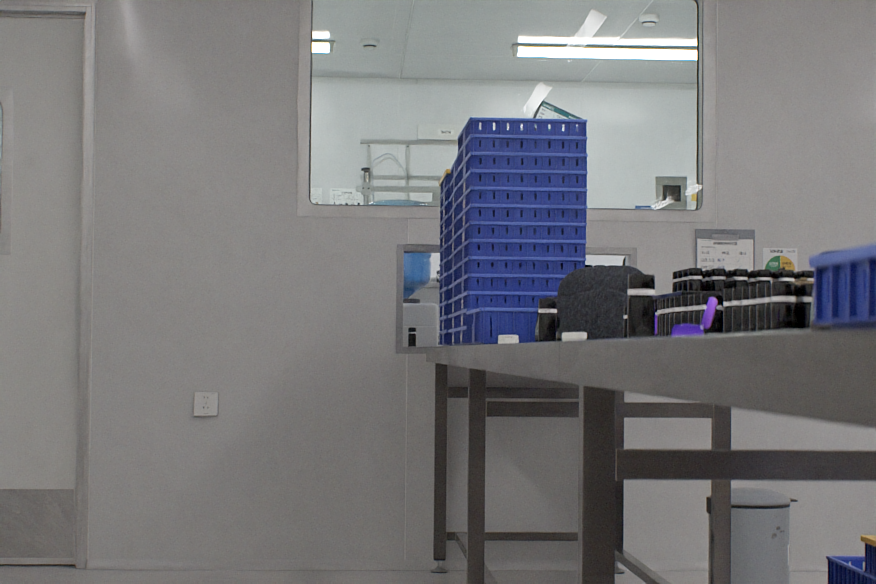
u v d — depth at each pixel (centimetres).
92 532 602.5
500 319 376.9
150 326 606.4
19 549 606.9
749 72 622.5
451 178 496.3
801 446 618.5
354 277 611.3
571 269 420.1
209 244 608.7
